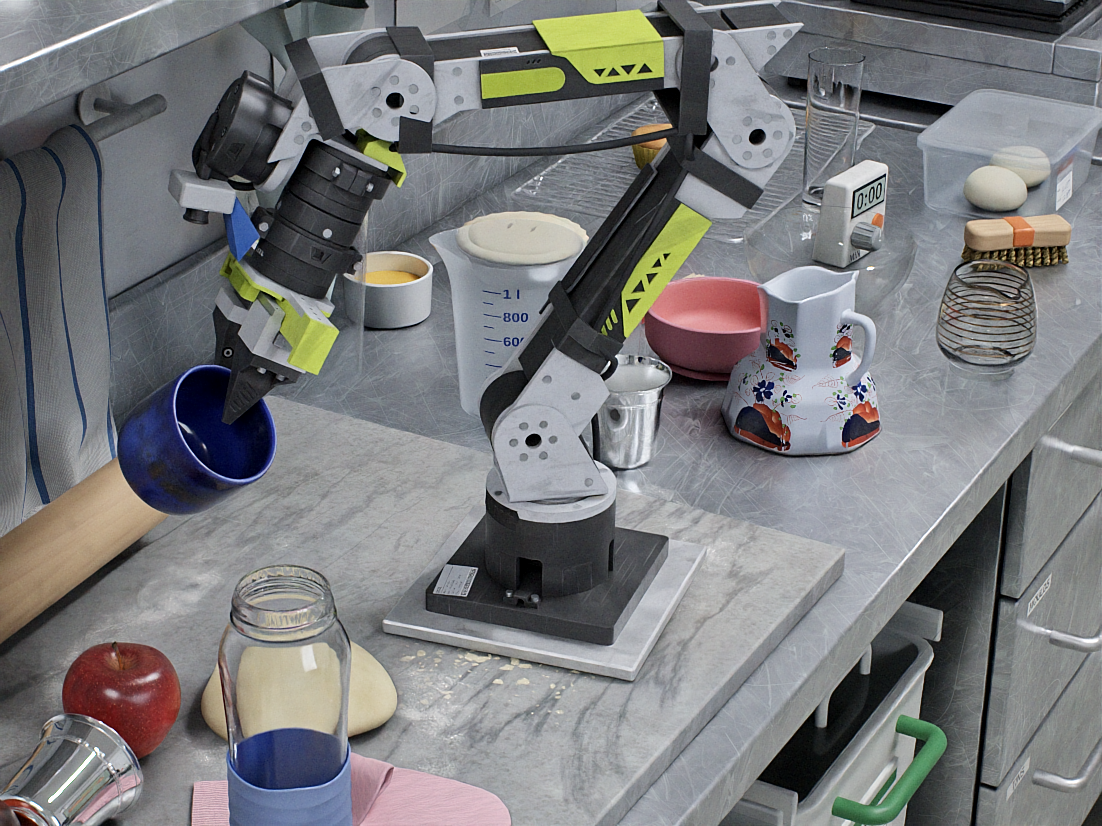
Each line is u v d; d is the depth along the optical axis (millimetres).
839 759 2137
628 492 1953
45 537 1734
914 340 2278
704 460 2053
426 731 1643
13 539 1725
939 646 2395
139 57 1489
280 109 1589
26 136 1951
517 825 1549
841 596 1854
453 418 2118
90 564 1764
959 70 2809
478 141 2567
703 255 2457
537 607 1736
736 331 2159
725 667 1720
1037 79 2768
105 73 1464
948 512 1979
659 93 1678
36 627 1756
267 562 1845
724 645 1747
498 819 1550
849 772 2157
